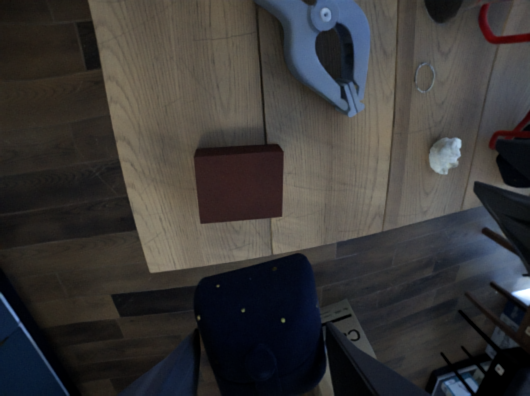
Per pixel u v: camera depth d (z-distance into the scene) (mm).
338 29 217
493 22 244
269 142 251
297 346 99
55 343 1260
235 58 219
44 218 1010
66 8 773
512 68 268
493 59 260
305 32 192
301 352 100
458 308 1816
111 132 949
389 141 273
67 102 875
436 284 1636
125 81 208
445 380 2066
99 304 1217
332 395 1027
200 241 275
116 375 1424
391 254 1431
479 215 1483
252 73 226
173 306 1292
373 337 1699
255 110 238
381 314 1617
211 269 1247
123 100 213
